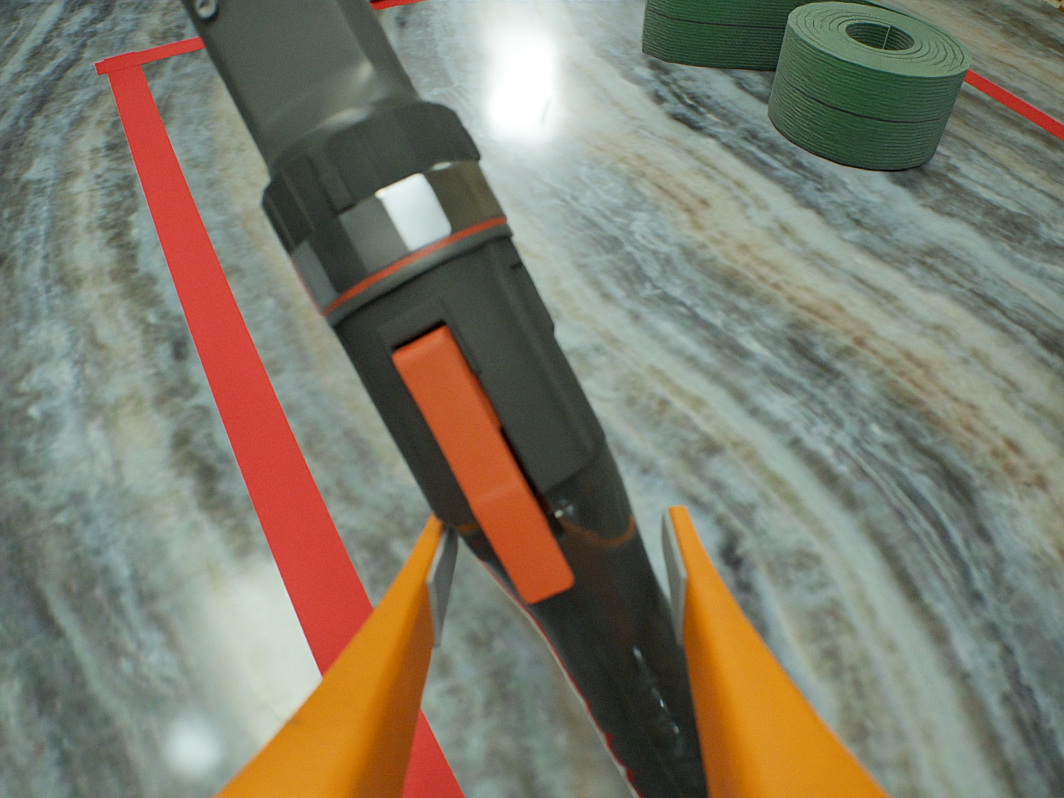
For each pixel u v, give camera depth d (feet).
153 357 1.019
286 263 1.157
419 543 0.440
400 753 0.329
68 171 1.327
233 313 1.079
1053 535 0.865
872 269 1.192
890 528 0.870
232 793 0.251
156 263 1.152
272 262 1.158
